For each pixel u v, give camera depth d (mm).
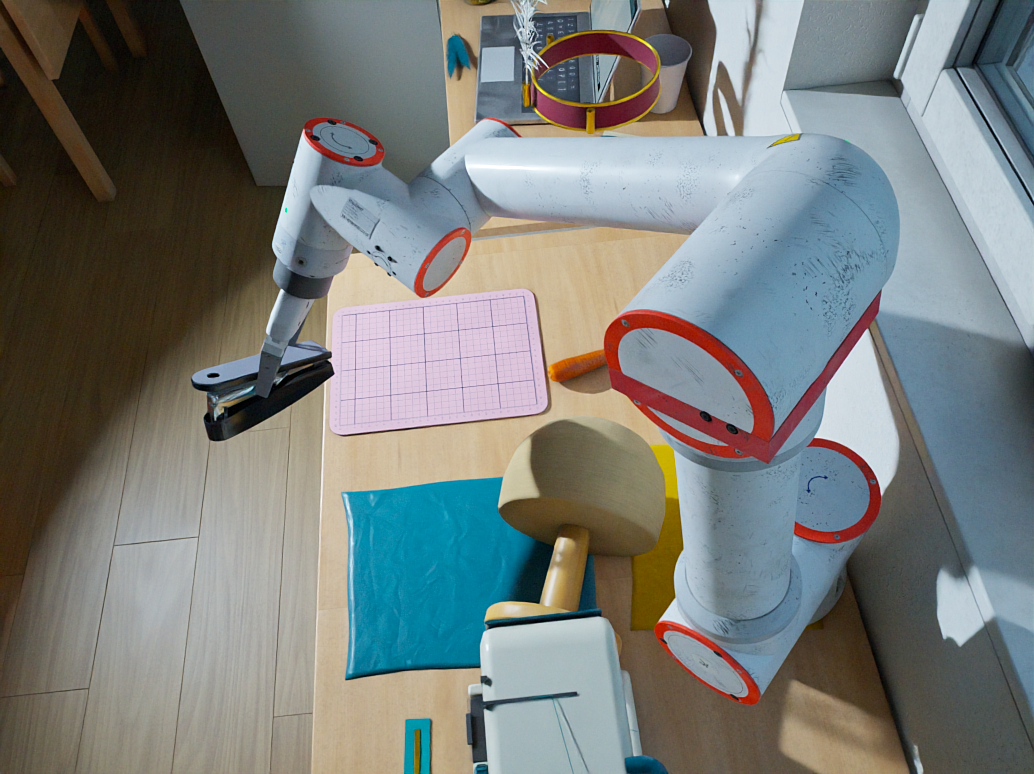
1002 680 727
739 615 757
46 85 2210
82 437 2097
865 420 959
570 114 1282
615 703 682
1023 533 770
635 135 1514
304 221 849
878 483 866
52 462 2064
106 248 2436
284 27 2084
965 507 786
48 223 2504
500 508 999
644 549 1000
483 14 1731
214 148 2639
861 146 1045
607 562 1061
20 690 1771
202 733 1705
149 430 2097
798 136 585
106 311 2310
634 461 960
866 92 1097
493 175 805
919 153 1033
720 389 492
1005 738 732
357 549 1089
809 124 1071
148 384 2172
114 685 1766
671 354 500
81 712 1740
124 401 2148
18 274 2402
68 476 2040
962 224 969
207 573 1888
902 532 894
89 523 1970
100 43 2772
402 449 1164
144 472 2034
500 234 1429
